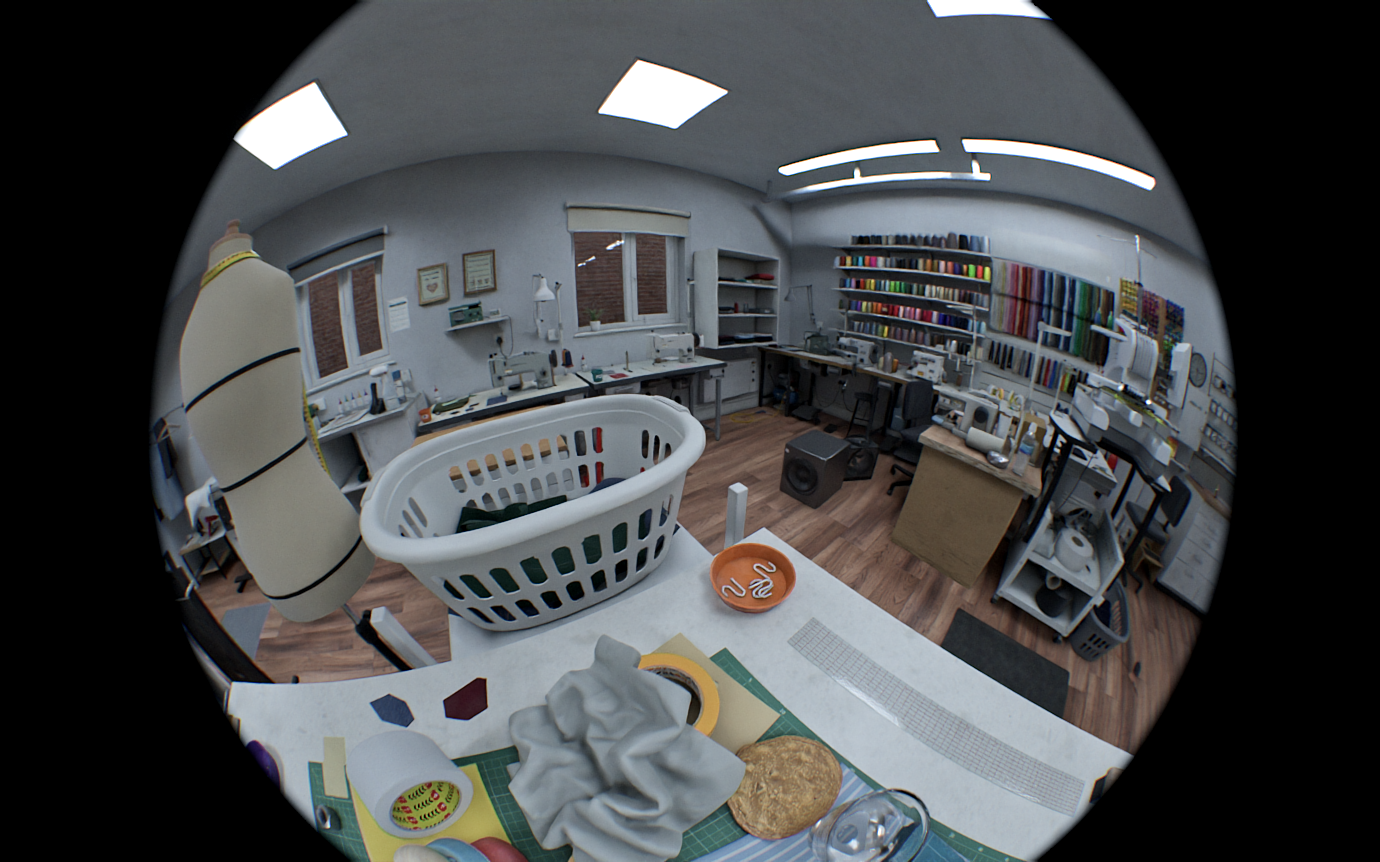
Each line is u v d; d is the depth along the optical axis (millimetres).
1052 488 703
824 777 136
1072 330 1079
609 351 2582
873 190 2239
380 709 126
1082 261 782
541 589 378
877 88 757
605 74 849
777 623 322
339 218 805
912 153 1310
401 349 1542
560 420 688
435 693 183
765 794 131
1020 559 826
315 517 224
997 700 140
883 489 2094
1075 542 625
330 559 233
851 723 190
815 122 1298
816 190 2140
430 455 493
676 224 2463
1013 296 1476
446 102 622
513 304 1975
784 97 1076
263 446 135
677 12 438
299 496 200
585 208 1975
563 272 2109
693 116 1369
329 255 866
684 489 2214
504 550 317
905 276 2361
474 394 1978
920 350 2476
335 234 839
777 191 2794
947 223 1780
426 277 1476
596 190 1967
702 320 2845
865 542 1606
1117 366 420
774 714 213
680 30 561
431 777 68
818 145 1617
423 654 249
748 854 80
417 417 1518
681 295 2870
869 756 150
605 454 753
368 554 331
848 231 2687
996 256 1505
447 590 325
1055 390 1357
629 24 492
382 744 61
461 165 1269
